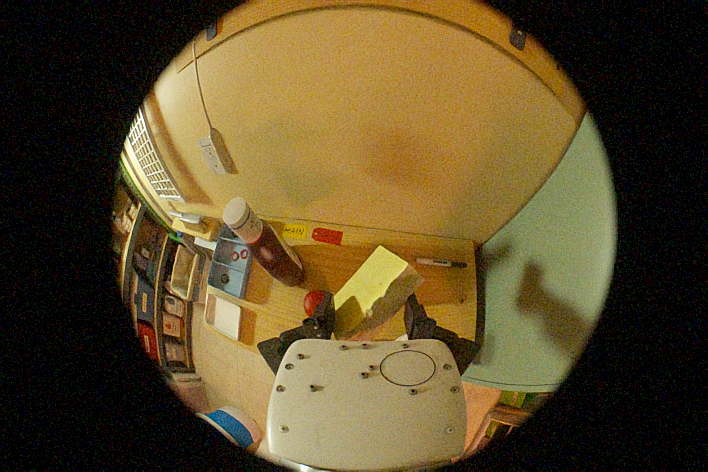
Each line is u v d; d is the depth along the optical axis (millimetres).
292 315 366
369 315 149
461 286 421
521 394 474
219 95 166
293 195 396
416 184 335
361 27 110
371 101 207
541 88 93
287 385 61
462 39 96
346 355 89
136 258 435
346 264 432
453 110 196
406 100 199
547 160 199
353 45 134
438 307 395
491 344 321
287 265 302
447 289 416
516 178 267
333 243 452
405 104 204
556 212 203
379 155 288
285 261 296
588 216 105
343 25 106
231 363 853
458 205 369
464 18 57
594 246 84
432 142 251
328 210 435
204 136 231
